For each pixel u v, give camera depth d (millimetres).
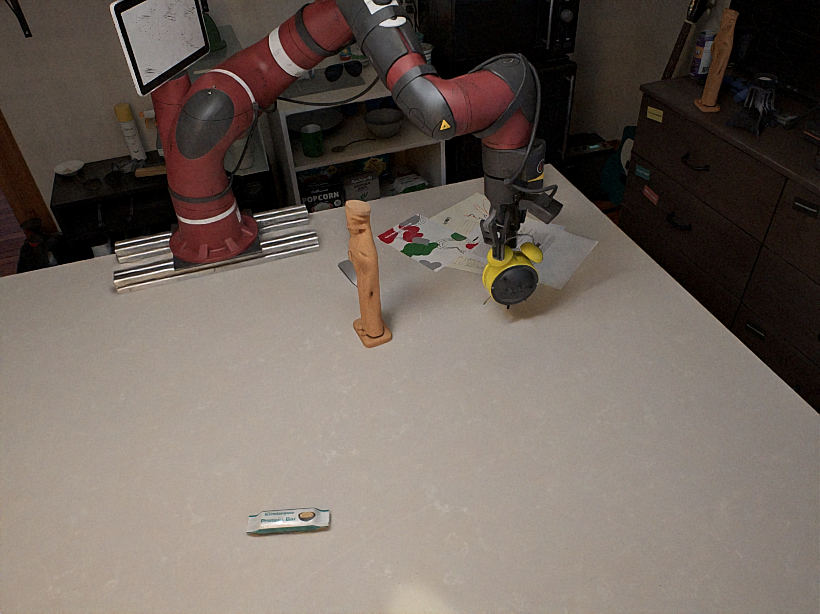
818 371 1890
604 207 3177
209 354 1295
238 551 964
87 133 2450
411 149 2825
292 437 1124
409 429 1125
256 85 1348
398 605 890
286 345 1305
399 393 1191
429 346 1283
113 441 1136
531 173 1045
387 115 2496
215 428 1148
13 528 1012
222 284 1472
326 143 2438
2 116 2305
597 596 887
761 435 1080
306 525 971
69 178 2394
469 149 2476
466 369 1230
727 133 1987
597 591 892
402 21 983
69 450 1125
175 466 1088
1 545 990
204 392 1216
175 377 1250
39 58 2249
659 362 1220
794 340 1947
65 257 2436
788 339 1968
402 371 1234
